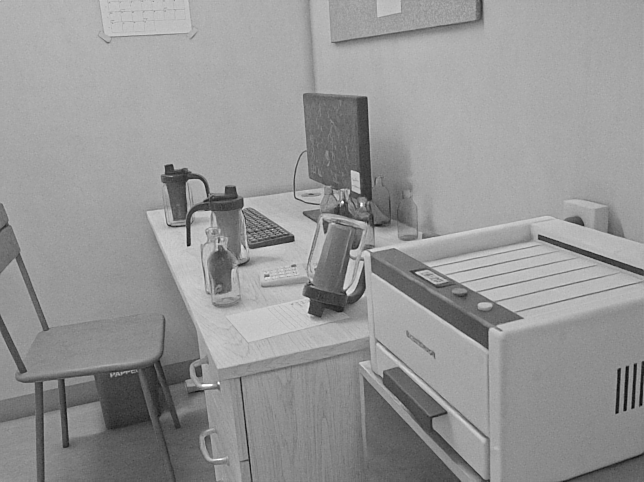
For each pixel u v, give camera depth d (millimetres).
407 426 1141
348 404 1181
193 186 2406
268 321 1243
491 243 1051
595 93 1110
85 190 2278
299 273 1467
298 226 1965
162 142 2330
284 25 2381
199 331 1238
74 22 2141
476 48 1423
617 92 1064
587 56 1115
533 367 693
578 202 1141
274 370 1111
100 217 2317
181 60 2286
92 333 1973
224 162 2425
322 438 1178
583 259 962
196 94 2331
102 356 1804
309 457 1178
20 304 2294
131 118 2274
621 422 762
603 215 1101
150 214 2280
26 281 1979
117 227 2346
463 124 1520
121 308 2422
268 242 1764
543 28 1209
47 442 2216
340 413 1179
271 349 1122
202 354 1440
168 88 2293
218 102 2365
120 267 2384
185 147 2362
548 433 724
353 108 1745
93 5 2148
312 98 2053
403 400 877
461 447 794
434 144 1666
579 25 1121
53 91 2168
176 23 2249
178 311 2502
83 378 2435
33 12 2094
